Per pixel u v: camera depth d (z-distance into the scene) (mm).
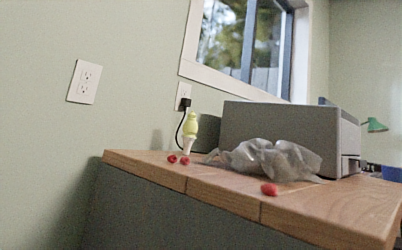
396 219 392
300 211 324
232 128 881
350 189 559
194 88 955
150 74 799
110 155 604
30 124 543
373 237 272
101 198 575
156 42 826
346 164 708
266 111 822
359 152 887
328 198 429
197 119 957
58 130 584
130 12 756
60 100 591
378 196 523
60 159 583
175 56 888
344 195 478
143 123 767
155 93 809
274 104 812
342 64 2448
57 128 583
